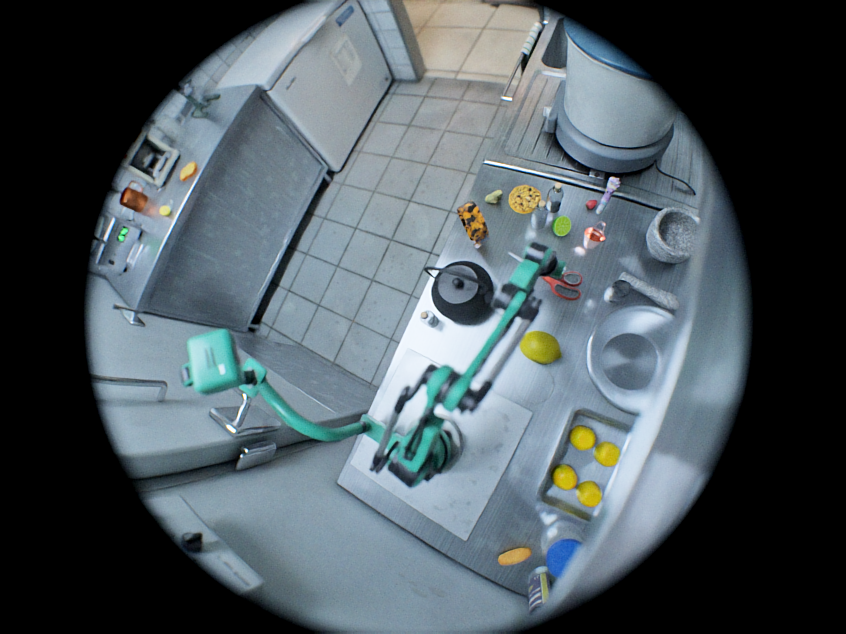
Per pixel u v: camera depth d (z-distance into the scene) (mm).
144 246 1326
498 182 832
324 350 1897
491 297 674
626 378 636
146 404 577
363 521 685
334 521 639
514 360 722
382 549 613
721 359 217
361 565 540
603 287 694
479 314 719
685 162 686
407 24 1753
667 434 220
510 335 737
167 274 1370
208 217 1458
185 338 1096
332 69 1688
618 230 709
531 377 702
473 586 594
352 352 1835
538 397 688
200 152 1354
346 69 1777
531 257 513
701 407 215
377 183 2052
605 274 698
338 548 561
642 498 215
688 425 216
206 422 647
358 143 2192
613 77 490
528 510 641
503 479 672
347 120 1989
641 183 716
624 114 560
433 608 490
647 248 679
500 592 598
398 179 2007
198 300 1580
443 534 682
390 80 2178
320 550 533
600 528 224
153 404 593
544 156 811
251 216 1715
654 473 217
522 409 680
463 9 2245
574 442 617
